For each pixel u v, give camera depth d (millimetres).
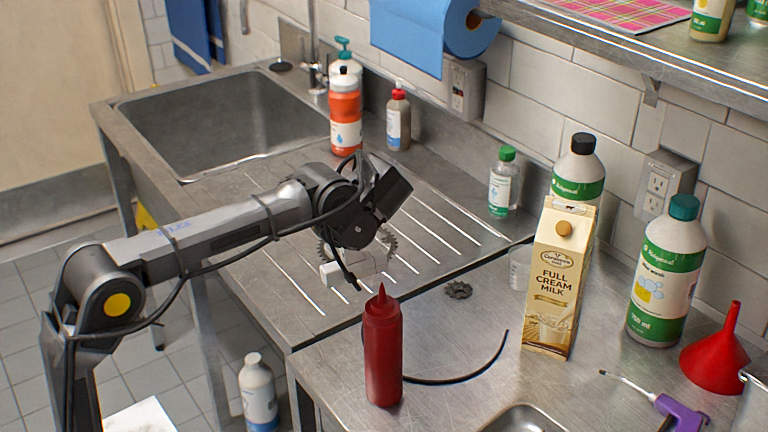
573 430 1024
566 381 1101
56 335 734
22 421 2222
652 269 1089
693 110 1115
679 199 1054
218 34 2549
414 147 1744
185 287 2748
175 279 2786
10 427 2202
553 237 1038
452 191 1576
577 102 1309
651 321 1130
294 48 2156
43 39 2715
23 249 2961
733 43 823
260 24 2338
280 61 2148
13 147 2830
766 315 1126
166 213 1847
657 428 1025
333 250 937
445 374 1116
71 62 2809
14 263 2888
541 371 1118
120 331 725
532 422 1028
